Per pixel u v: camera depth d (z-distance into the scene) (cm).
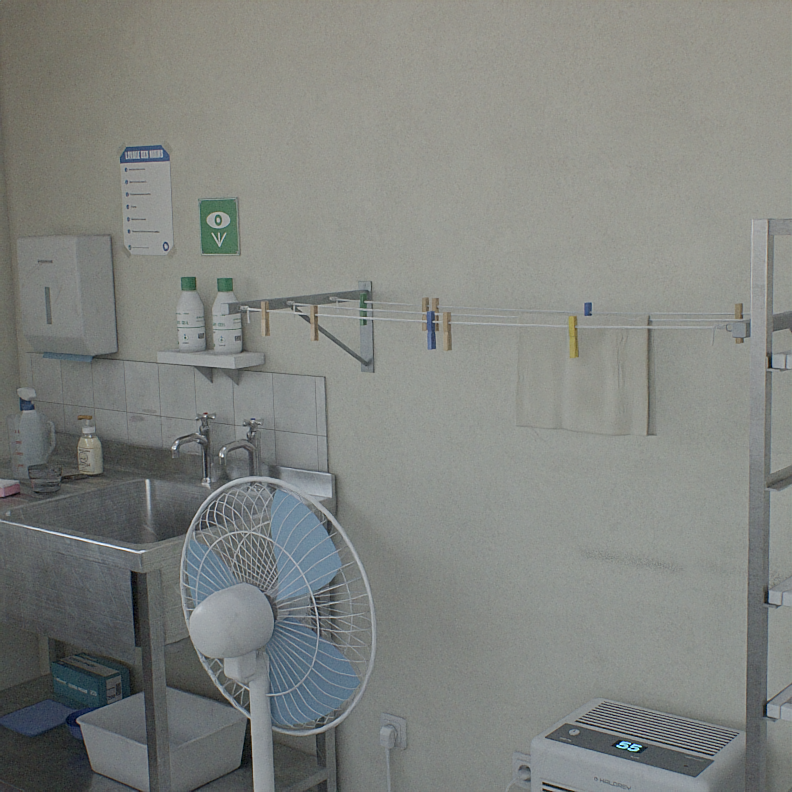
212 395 343.2
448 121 283.5
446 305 290.4
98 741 320.9
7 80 384.4
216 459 342.8
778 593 191.8
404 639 311.7
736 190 243.1
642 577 267.1
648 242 256.2
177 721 343.0
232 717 329.6
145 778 311.6
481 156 279.1
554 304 272.1
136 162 351.6
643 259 257.4
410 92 289.1
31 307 369.3
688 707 264.1
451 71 281.2
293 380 323.1
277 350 326.6
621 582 270.5
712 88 243.5
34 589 299.2
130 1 344.9
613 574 271.5
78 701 373.5
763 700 196.0
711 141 245.0
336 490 319.8
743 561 252.1
